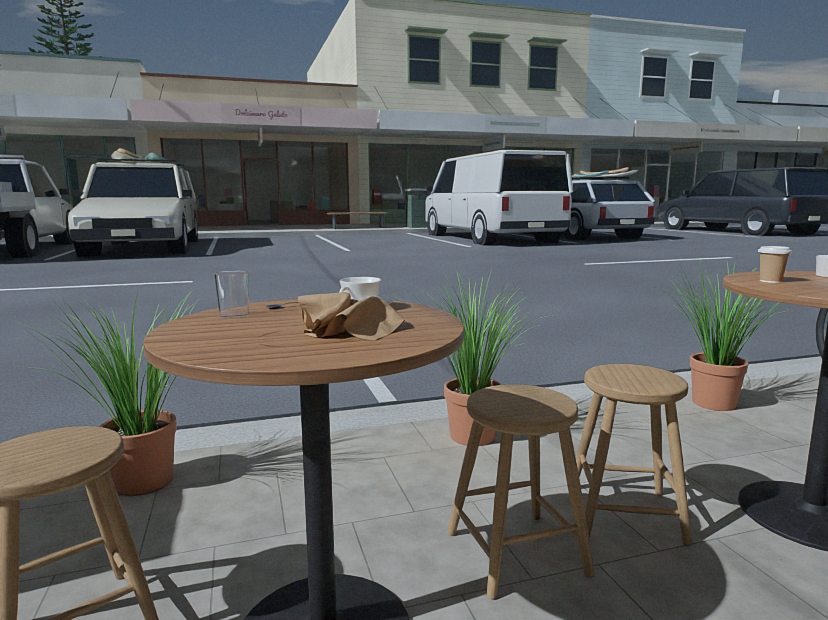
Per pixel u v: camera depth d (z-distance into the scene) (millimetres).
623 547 1619
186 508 1827
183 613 1370
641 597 1419
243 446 2275
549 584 1466
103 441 1269
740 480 1996
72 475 1127
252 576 1501
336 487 1953
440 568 1529
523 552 1596
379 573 1510
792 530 1674
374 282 1266
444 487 1951
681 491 1614
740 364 2688
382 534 1682
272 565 1545
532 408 1453
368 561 1559
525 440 2321
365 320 1081
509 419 1383
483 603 1399
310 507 1206
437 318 1207
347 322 1046
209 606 1393
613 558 1570
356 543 1640
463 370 2228
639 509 1637
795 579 1487
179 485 1972
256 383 855
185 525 1734
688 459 2153
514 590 1444
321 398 1160
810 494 1749
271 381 852
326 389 1168
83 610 1191
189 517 1776
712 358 2638
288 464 2121
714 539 1657
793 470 2069
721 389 2600
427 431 2412
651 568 1529
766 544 1634
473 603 1399
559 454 2196
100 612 1376
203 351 958
